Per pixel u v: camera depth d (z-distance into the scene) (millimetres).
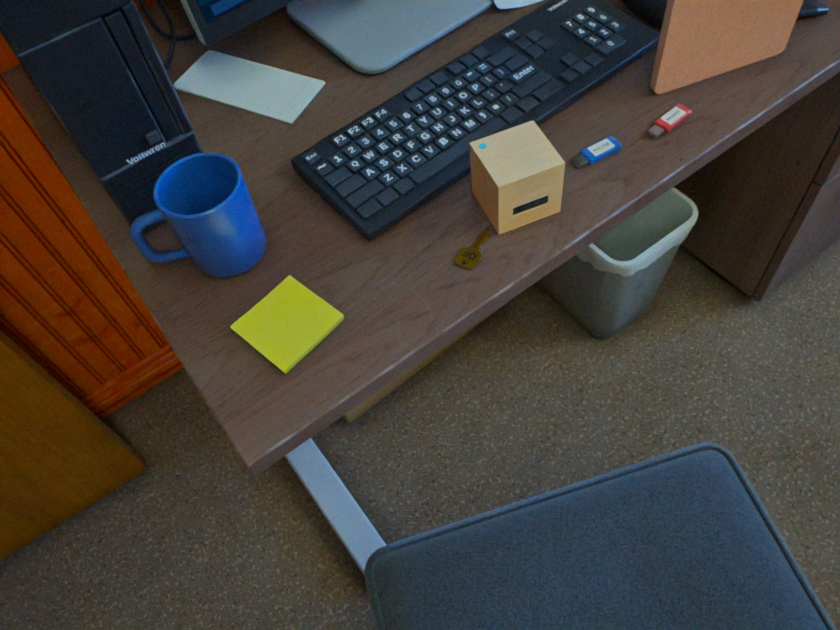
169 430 1444
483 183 682
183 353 655
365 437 1394
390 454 1369
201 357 650
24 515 1264
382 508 1311
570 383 1417
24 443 1142
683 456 852
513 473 1324
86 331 1318
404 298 666
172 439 1432
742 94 775
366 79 851
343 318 658
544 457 1336
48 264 1172
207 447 1414
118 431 1454
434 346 648
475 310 652
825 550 1197
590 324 1438
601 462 1320
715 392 1376
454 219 714
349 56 857
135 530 1333
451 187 739
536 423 1376
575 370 1432
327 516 1272
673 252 1309
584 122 774
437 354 1472
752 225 1337
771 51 798
